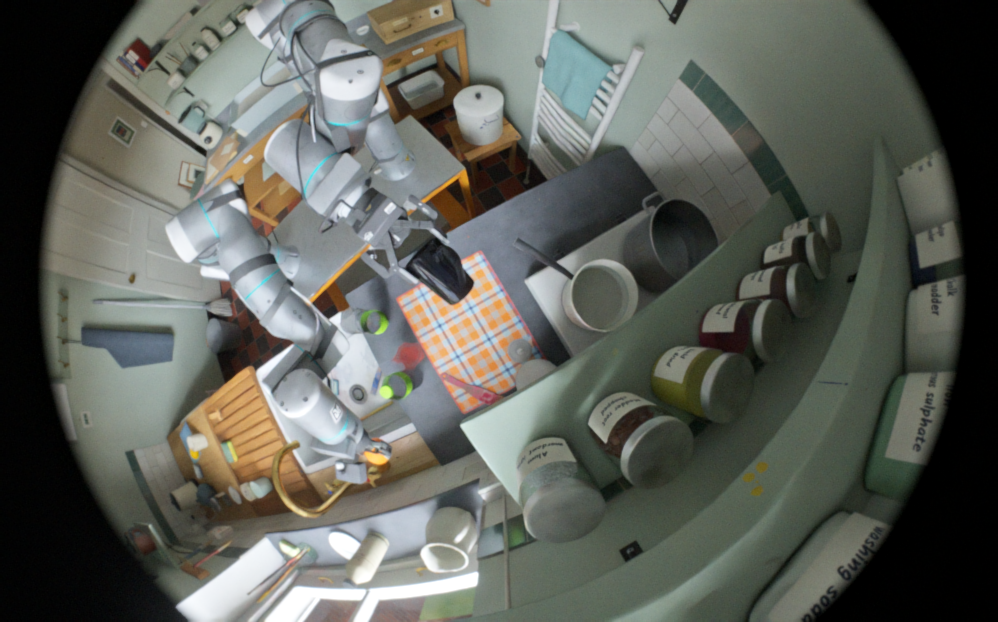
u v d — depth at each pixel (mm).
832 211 280
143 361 677
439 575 368
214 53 551
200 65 534
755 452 185
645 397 324
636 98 665
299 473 665
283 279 431
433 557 351
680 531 52
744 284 323
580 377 330
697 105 487
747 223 369
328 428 387
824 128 214
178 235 258
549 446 275
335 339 500
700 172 614
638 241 602
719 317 292
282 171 328
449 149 1846
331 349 488
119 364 457
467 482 524
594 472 307
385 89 1350
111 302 485
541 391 328
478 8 954
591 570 173
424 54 1249
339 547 422
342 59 248
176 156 1327
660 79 538
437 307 763
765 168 408
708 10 270
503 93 1417
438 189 1007
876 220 66
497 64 1236
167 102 507
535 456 261
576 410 323
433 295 769
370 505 560
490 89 1205
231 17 495
